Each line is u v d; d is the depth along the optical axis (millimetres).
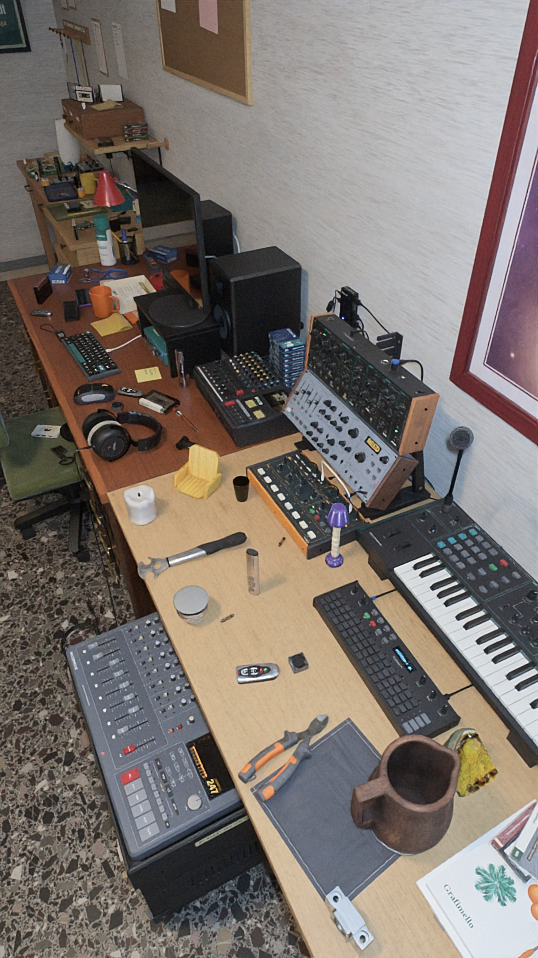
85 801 1719
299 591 1321
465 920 849
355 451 1422
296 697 1136
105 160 3736
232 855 1401
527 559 1394
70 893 1553
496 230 1157
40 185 3540
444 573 1230
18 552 2424
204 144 2313
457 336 1375
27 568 2361
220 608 1290
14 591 2278
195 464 1583
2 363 3516
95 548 2435
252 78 1840
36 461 2188
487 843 921
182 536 1447
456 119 1187
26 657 2067
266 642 1226
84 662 1463
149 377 1974
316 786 1016
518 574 1220
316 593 1316
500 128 1102
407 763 959
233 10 1796
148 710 1370
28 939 1482
